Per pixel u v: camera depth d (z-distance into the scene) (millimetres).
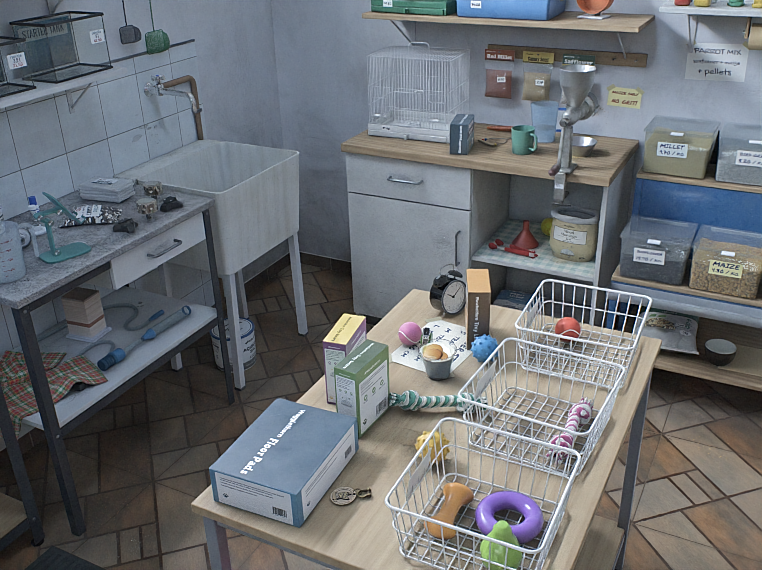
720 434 2931
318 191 4092
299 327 3627
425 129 3264
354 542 1439
